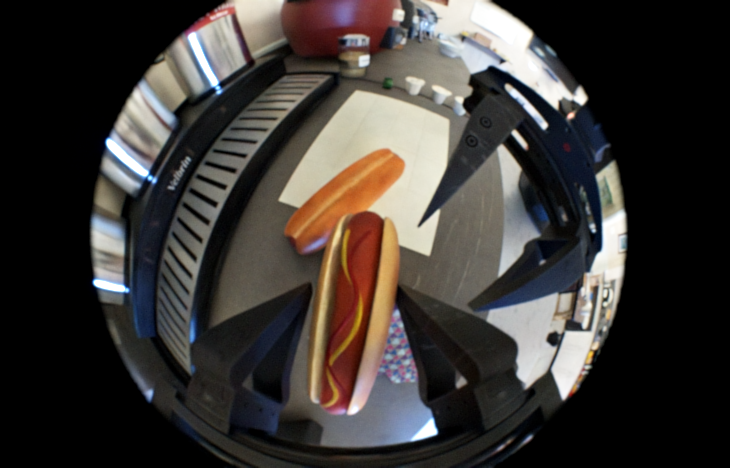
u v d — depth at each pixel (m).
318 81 0.187
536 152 0.057
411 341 0.071
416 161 0.190
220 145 0.154
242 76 0.127
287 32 0.154
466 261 0.163
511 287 0.056
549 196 0.054
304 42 0.192
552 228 0.056
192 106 0.111
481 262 0.164
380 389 0.128
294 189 0.176
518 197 0.289
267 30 0.154
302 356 0.136
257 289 0.150
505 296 0.054
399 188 0.180
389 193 0.178
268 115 0.165
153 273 0.098
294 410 0.114
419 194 0.179
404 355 0.124
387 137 0.198
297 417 0.110
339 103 0.217
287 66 0.276
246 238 0.162
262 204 0.172
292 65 0.276
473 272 0.161
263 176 0.181
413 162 0.189
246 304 0.146
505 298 0.054
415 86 0.210
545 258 0.061
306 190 0.176
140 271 0.071
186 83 0.061
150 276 0.091
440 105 0.230
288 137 0.184
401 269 0.160
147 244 0.086
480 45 0.564
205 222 0.151
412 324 0.075
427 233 0.169
